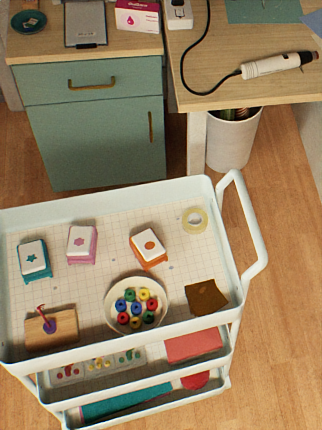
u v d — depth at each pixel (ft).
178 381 5.102
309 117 6.996
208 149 6.583
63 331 3.195
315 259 6.451
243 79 4.561
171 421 5.157
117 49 4.707
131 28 4.841
